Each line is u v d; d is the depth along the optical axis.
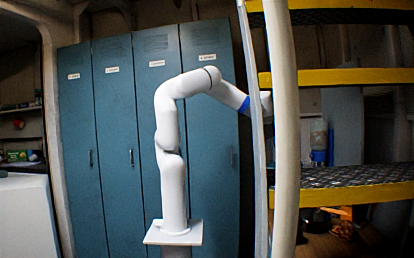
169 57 1.509
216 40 1.407
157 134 0.961
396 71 0.407
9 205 1.399
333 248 0.595
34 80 2.487
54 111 1.793
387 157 0.925
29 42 2.360
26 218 1.435
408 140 0.735
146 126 1.592
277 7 0.197
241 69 1.872
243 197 1.965
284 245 0.210
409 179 0.330
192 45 1.457
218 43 1.405
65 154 1.821
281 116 0.207
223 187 1.459
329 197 0.377
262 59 1.811
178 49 1.487
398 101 0.744
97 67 1.678
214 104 1.443
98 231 1.780
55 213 1.869
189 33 1.456
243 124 1.928
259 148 0.464
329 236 0.666
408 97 0.709
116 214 1.716
